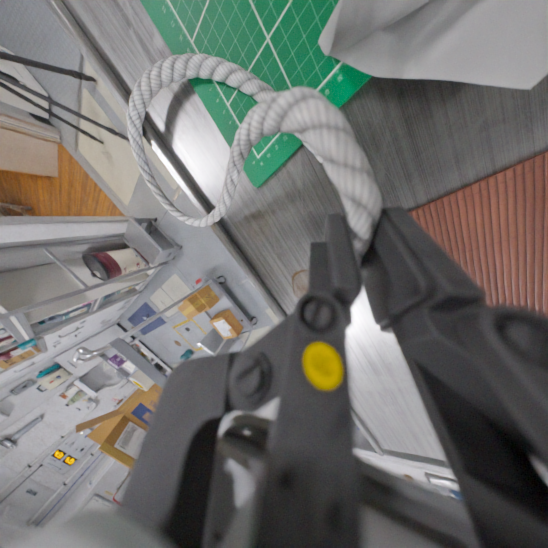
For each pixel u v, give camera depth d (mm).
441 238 107
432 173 96
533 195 85
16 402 1998
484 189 89
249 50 94
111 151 1131
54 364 2345
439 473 777
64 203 1653
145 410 663
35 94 711
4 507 1703
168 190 1133
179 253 1428
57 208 1747
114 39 117
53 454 2003
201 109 120
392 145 96
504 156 84
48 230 928
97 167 1251
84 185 1410
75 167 1336
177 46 104
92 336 2673
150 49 113
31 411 2044
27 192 1794
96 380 2593
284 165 120
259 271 179
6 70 931
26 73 1013
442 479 766
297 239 145
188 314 1179
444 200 97
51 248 989
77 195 1514
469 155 88
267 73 96
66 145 1249
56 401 2219
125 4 105
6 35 973
